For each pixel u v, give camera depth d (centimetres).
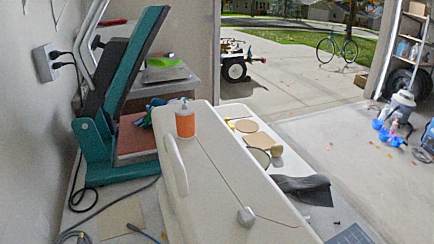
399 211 113.7
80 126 50.6
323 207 48.6
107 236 40.9
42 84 51.8
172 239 35.6
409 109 197.7
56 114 60.1
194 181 21.8
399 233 98.4
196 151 26.2
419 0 229.4
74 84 82.8
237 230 16.7
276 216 17.8
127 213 47.2
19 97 38.5
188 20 144.2
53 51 50.2
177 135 28.7
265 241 15.6
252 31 950.4
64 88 70.2
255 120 87.8
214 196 20.1
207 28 152.3
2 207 25.1
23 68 41.0
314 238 15.5
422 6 187.4
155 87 86.4
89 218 44.3
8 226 25.0
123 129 64.1
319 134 205.6
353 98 290.4
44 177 44.7
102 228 42.6
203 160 24.8
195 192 20.5
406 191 128.4
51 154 51.8
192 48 156.3
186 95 93.6
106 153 57.5
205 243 15.6
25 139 39.1
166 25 140.5
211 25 152.1
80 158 62.5
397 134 201.9
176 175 19.4
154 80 88.4
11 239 24.4
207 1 141.5
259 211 18.4
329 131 210.3
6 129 31.9
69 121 71.4
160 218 46.9
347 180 147.5
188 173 22.8
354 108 260.0
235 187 21.1
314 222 45.0
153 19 40.8
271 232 16.4
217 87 181.6
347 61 491.6
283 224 16.5
